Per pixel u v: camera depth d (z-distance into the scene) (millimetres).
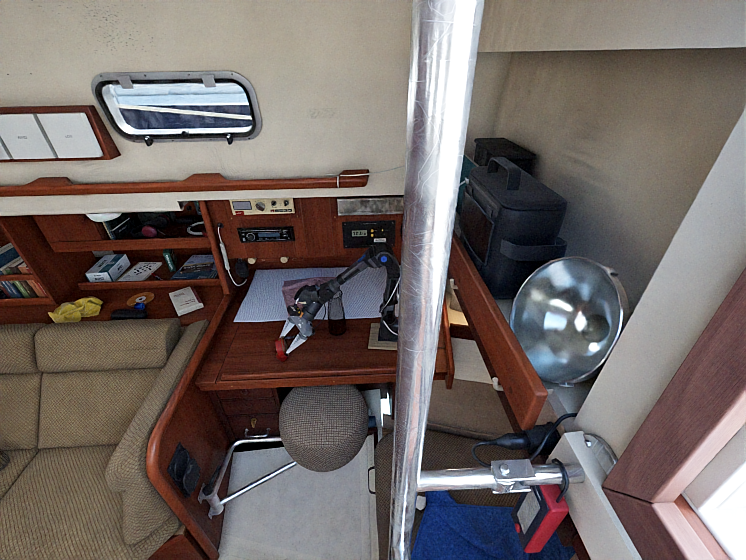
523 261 620
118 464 1020
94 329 1411
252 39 901
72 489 1261
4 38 875
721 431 253
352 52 932
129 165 1129
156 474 1027
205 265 1871
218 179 1138
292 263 1949
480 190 674
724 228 257
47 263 1598
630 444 330
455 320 1527
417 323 238
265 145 1103
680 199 469
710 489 298
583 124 663
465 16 142
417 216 194
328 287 1286
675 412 281
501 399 654
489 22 682
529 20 528
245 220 1498
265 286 1816
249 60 934
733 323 235
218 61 932
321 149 1121
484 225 642
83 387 1417
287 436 1321
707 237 270
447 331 1435
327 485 1537
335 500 1505
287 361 1372
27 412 1402
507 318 633
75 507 1212
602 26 375
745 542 290
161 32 881
